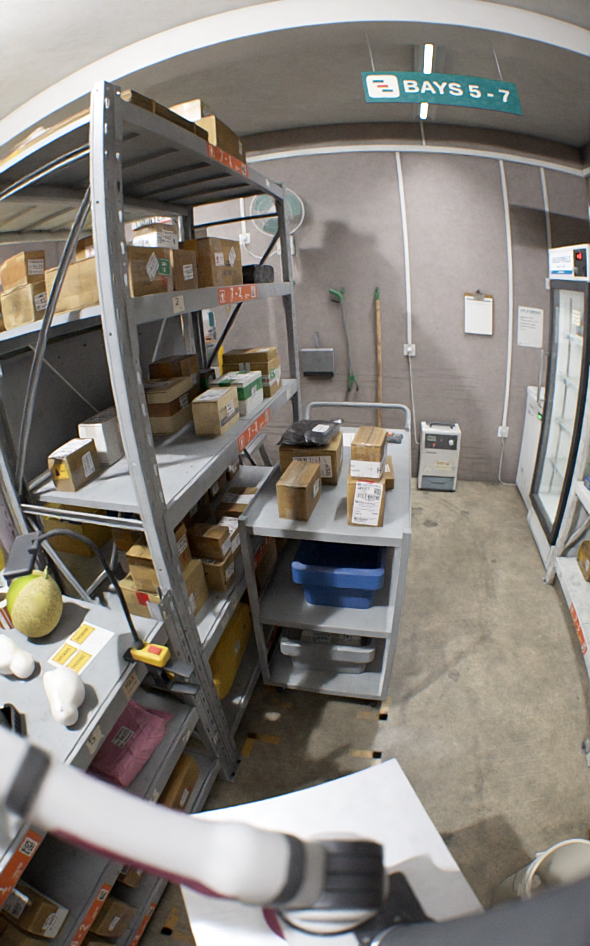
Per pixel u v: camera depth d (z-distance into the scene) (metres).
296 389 1.925
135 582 1.097
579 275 1.487
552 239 2.214
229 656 1.458
